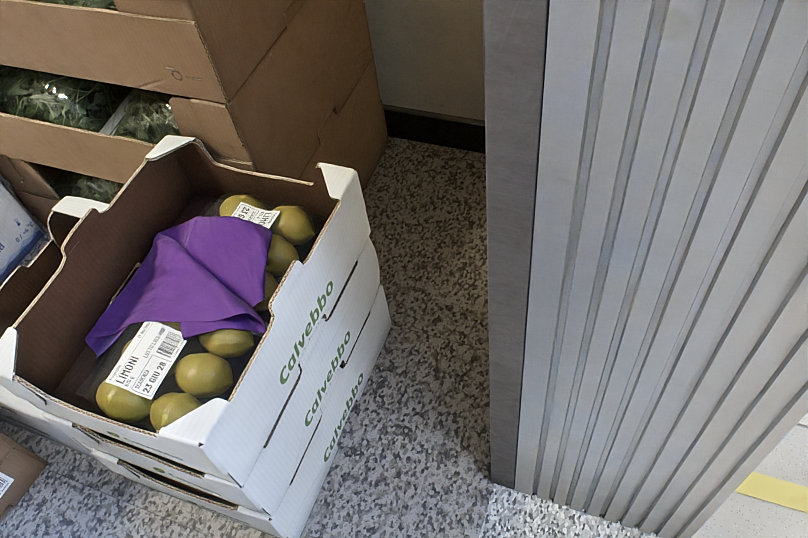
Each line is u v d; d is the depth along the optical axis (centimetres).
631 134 36.9
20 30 83.9
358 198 83.5
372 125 125.2
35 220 129.1
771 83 31.0
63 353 80.8
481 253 116.6
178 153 91.3
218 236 83.3
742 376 50.6
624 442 67.2
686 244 42.2
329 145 110.1
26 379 76.3
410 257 117.9
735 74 31.3
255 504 75.4
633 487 75.7
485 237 118.6
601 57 33.8
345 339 90.7
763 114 32.4
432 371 104.1
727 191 37.0
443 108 127.2
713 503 71.2
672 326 48.8
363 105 119.3
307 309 77.0
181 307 78.2
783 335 45.1
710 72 31.7
